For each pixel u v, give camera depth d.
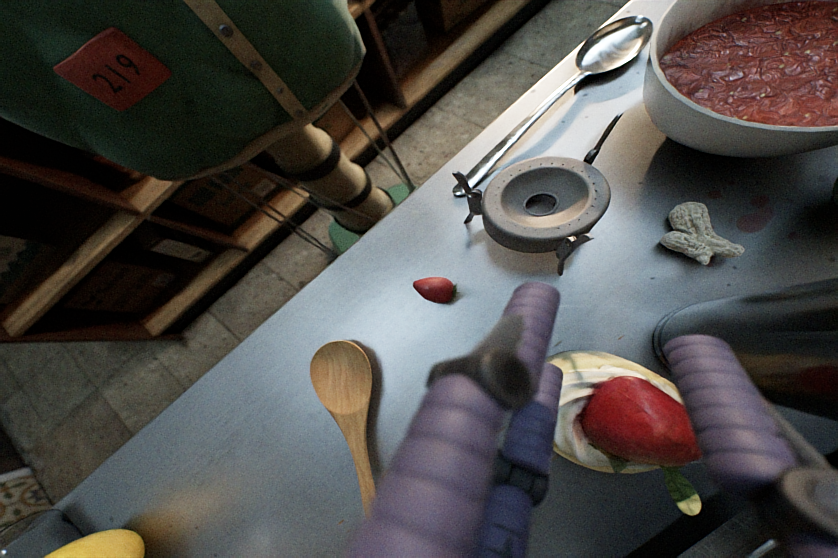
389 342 0.214
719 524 0.155
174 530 0.228
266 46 0.257
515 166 0.164
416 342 0.209
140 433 0.251
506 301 0.199
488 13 1.154
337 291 0.230
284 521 0.210
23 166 0.663
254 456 0.223
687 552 0.134
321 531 0.202
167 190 0.856
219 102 0.281
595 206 0.151
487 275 0.205
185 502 0.230
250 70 0.269
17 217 0.990
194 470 0.233
